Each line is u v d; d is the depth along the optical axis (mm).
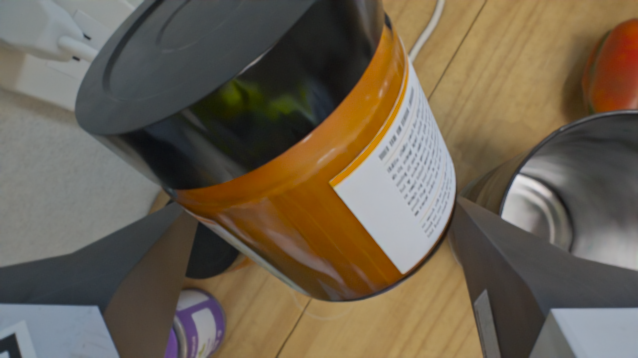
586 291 82
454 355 350
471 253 117
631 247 249
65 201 282
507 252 97
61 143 254
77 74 229
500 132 360
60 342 68
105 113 80
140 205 363
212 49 76
